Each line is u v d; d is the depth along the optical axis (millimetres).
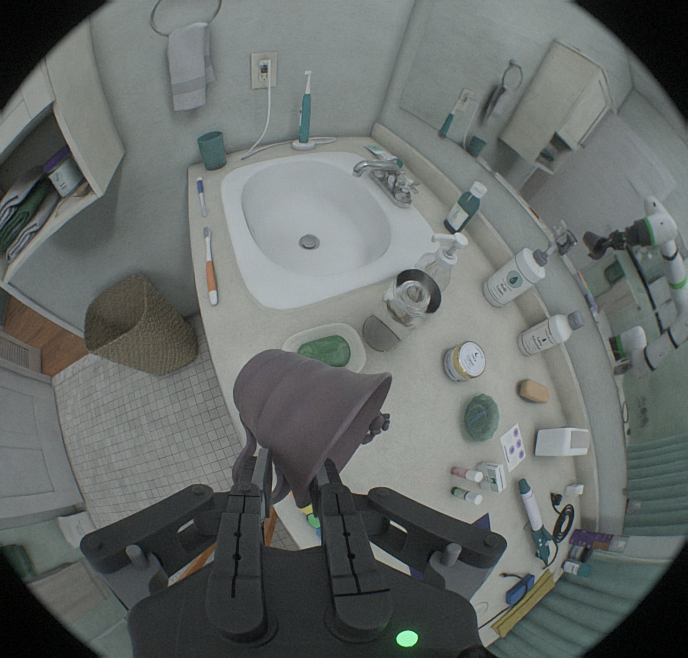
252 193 511
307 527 252
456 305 423
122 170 344
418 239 458
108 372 955
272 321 355
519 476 315
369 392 109
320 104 479
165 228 627
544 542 218
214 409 1038
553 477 318
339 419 101
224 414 1039
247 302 359
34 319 839
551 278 358
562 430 274
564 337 304
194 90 253
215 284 356
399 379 353
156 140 342
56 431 637
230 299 356
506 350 408
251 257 379
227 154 513
